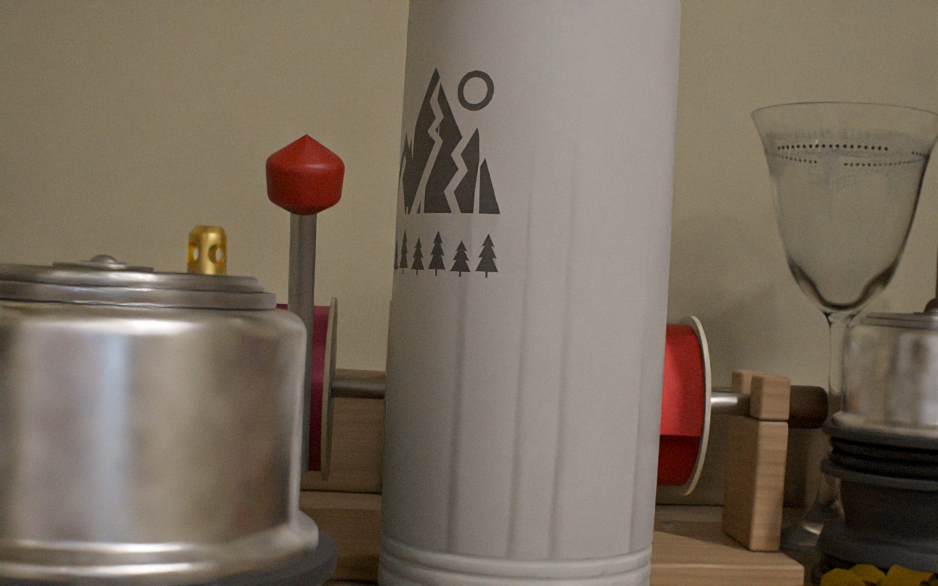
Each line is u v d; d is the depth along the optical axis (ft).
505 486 1.237
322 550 0.739
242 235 2.366
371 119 2.382
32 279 0.642
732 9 2.432
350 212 2.380
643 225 1.280
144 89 2.350
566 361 1.239
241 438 0.667
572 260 1.239
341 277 2.380
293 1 2.369
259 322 0.681
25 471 0.614
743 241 2.436
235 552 0.657
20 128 2.332
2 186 2.331
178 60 2.354
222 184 2.362
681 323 1.851
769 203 2.440
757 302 2.439
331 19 2.375
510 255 1.237
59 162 2.339
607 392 1.257
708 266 2.432
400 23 2.385
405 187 1.328
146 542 0.630
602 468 1.257
